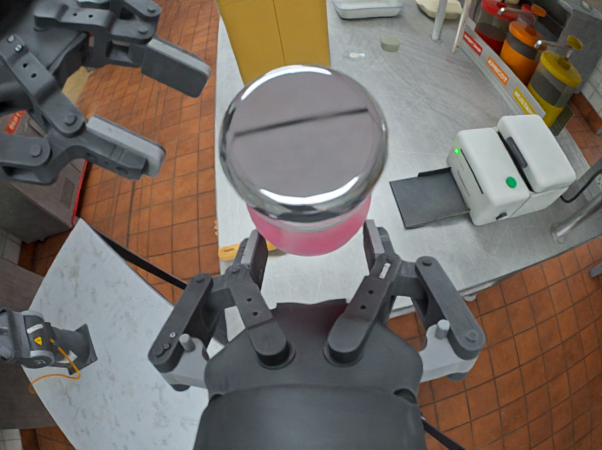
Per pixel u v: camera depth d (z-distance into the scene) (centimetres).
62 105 8.7
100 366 41.4
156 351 10.5
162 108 196.7
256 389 6.8
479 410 97.9
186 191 161.1
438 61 65.2
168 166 170.9
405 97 60.0
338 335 9.8
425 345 10.8
